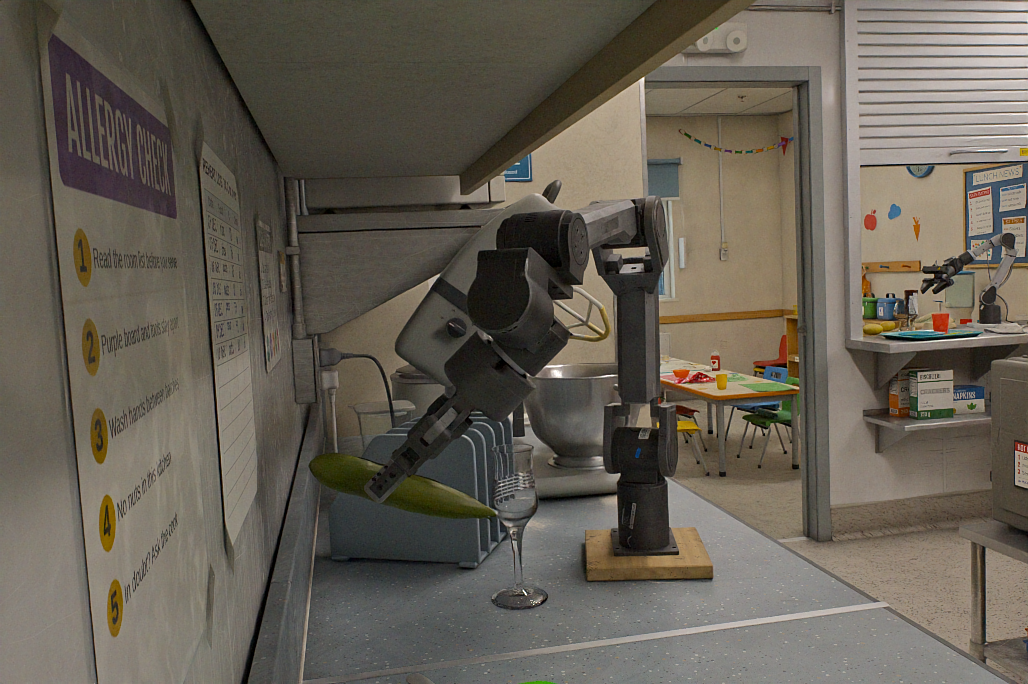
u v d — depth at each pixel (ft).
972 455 13.206
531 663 2.681
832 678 2.492
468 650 2.796
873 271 22.319
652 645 2.767
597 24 2.058
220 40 2.039
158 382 1.279
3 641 0.691
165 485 1.278
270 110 2.887
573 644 2.796
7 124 0.770
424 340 4.536
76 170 0.948
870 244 22.470
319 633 2.988
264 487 2.786
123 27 1.238
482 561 3.656
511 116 3.213
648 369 3.463
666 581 3.321
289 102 2.774
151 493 1.187
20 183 0.793
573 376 5.221
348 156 4.040
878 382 12.758
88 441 0.928
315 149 3.779
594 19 2.016
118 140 1.142
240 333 2.334
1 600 0.692
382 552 3.675
